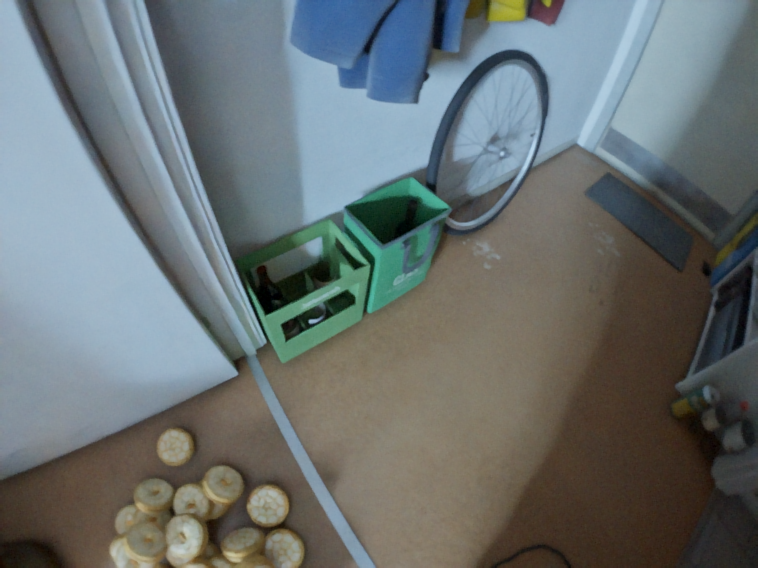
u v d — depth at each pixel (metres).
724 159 0.954
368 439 0.746
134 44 0.295
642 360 0.808
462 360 0.877
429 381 0.842
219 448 0.729
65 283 0.382
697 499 0.477
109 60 0.281
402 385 0.839
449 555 0.545
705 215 1.128
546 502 0.594
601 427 0.696
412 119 0.811
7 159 0.249
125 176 0.391
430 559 0.544
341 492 0.661
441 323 0.961
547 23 0.713
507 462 0.677
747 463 0.398
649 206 1.310
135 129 0.348
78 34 0.254
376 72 0.461
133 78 0.319
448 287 1.048
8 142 0.241
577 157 1.599
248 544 0.526
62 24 0.238
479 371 0.851
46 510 0.561
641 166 1.392
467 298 1.017
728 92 0.826
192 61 0.450
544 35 0.852
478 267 1.100
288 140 0.656
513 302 0.997
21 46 0.199
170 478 0.669
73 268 0.376
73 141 0.284
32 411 0.495
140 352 0.568
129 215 0.407
